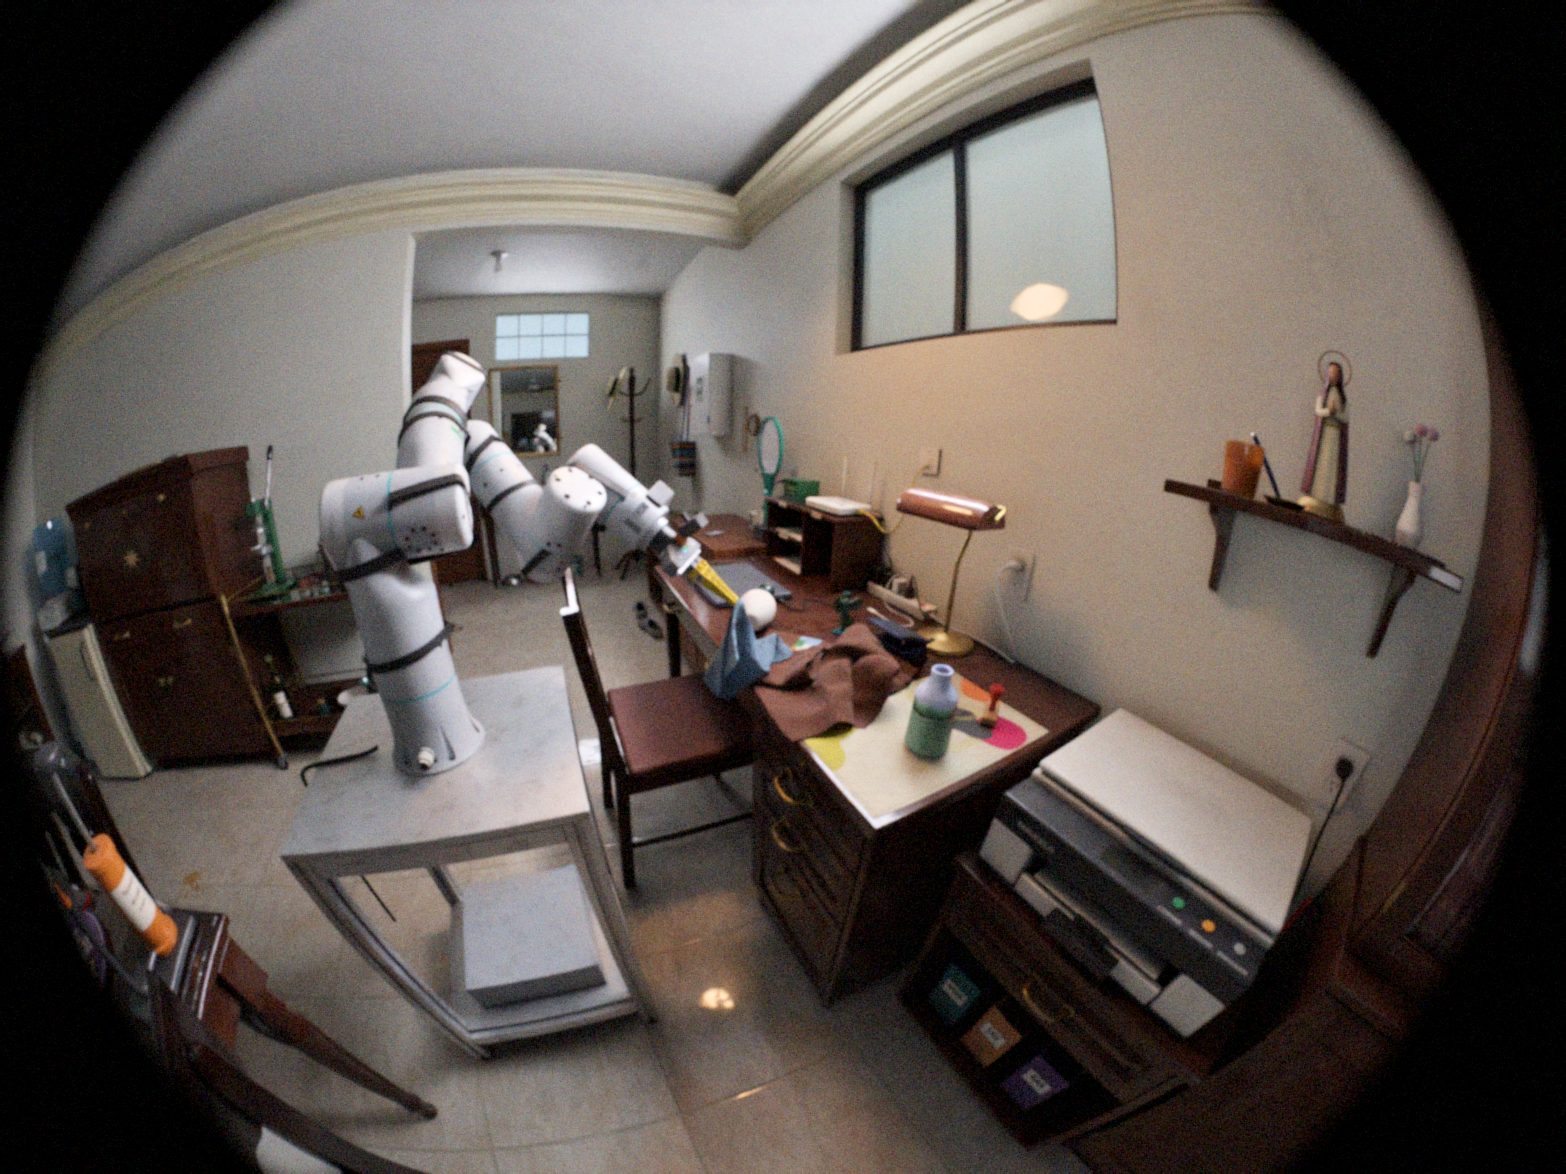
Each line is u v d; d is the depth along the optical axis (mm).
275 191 711
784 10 603
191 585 918
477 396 3175
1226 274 427
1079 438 783
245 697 1136
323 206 906
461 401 662
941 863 721
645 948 992
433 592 546
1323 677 403
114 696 694
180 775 965
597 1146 489
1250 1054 201
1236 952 263
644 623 2845
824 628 1128
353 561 438
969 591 1121
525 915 813
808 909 815
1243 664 538
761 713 893
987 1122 534
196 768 1051
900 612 1243
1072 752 603
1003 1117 502
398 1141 332
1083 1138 379
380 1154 275
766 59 820
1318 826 378
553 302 3173
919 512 925
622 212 1589
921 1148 505
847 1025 811
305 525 1436
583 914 845
